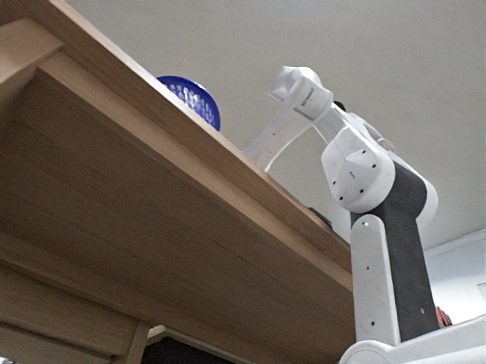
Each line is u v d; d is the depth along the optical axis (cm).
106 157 61.2
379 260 55.0
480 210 352.4
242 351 119.9
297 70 79.2
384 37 230.2
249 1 218.4
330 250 79.1
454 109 267.6
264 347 129.3
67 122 55.9
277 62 247.4
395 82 253.7
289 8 220.1
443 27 223.3
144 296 101.2
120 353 99.9
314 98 68.7
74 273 88.7
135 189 67.2
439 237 390.0
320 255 77.8
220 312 108.0
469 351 24.6
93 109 46.4
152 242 80.7
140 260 87.1
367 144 67.4
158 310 102.3
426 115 273.0
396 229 59.0
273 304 101.7
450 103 263.9
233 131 295.5
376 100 265.6
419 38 229.3
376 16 220.7
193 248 81.7
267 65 249.5
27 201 71.8
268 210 69.7
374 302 52.2
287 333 117.8
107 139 58.1
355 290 57.0
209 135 56.3
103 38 47.0
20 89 49.0
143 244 81.6
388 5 215.5
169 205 70.3
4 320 89.0
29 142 59.6
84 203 71.3
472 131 281.7
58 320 91.5
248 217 61.9
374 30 227.2
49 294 93.3
